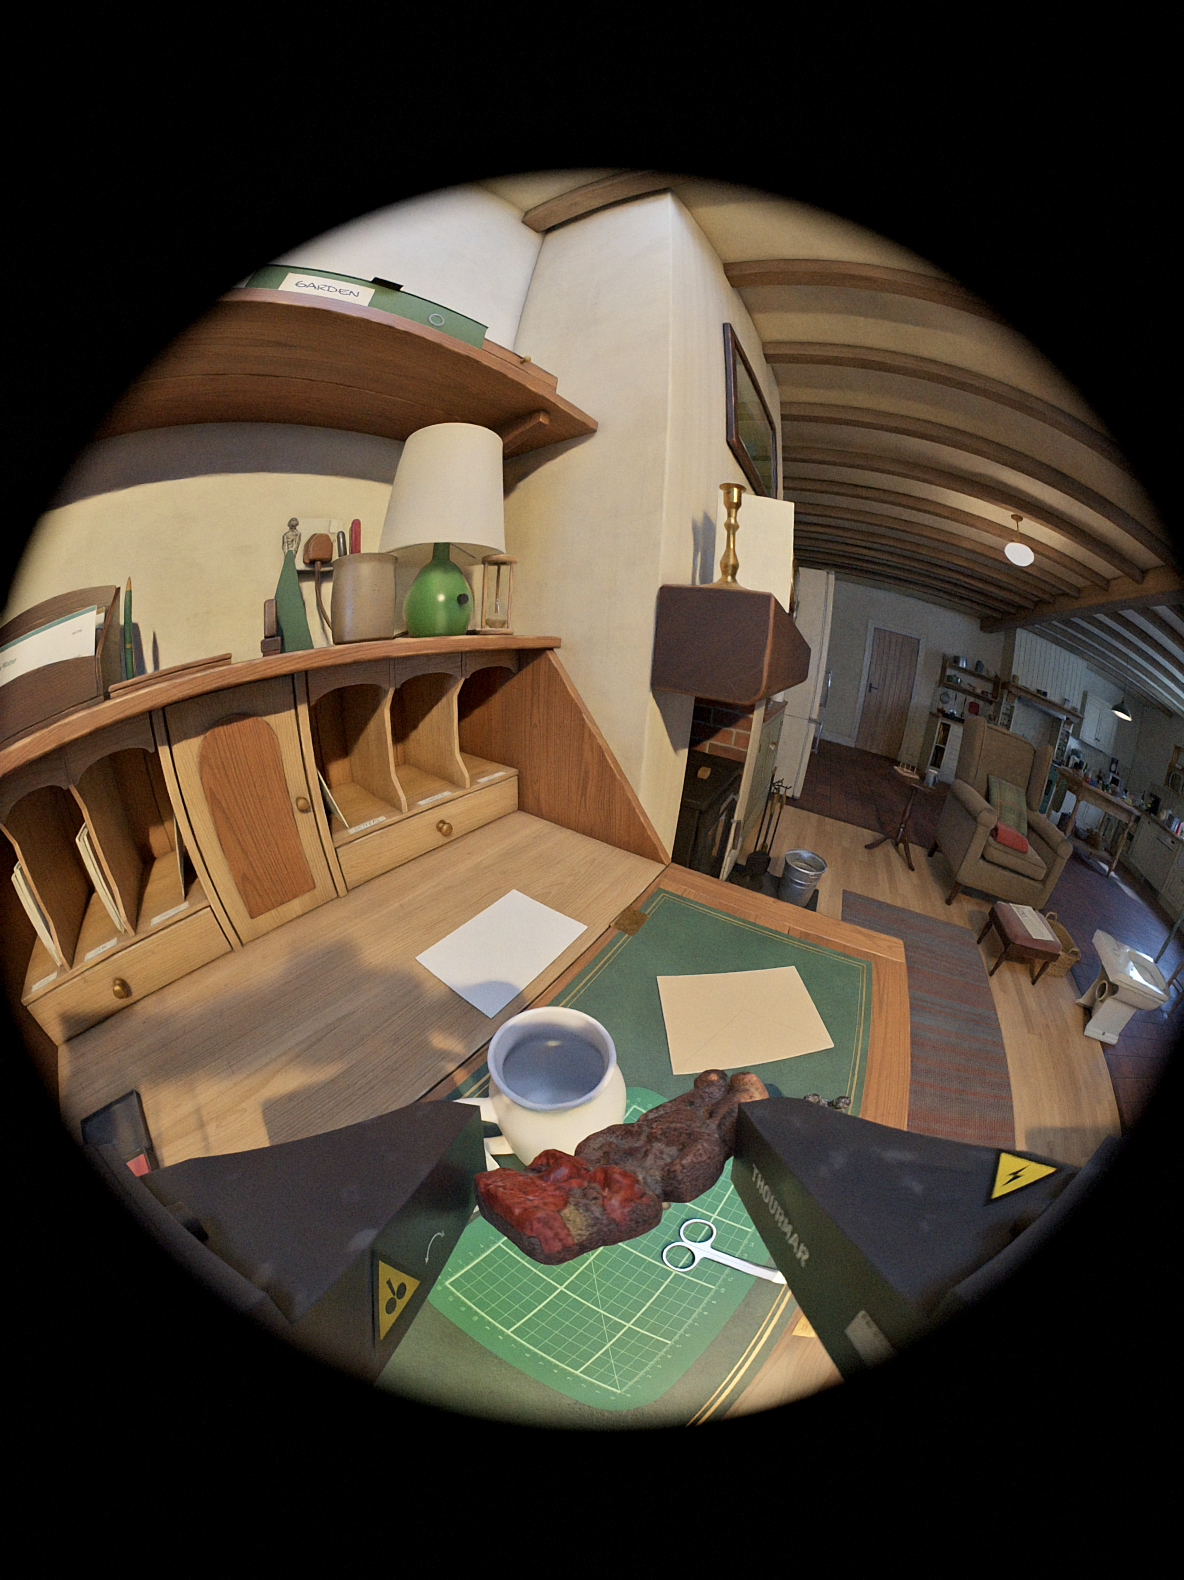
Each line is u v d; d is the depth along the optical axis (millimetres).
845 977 348
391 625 356
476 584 707
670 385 371
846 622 4690
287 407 200
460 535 395
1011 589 1930
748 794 1841
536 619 670
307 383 172
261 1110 147
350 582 297
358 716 492
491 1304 72
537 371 363
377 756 485
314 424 272
